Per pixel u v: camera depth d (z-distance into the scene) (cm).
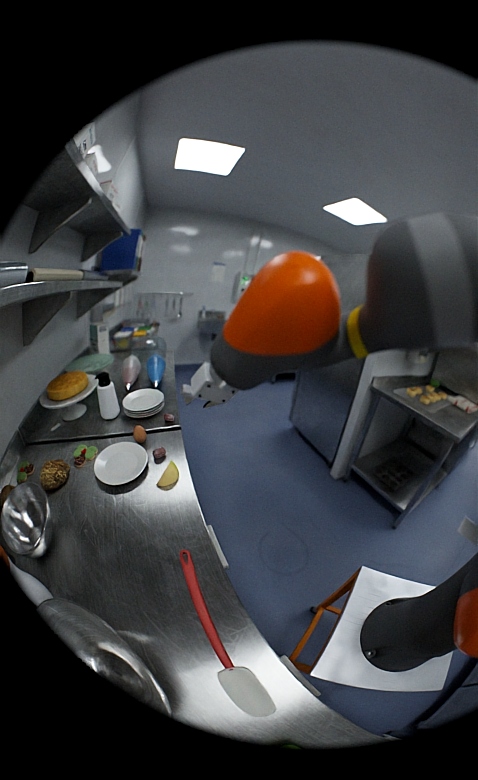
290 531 125.0
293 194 174.3
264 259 311.2
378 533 133.3
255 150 91.0
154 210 170.3
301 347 24.5
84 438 41.1
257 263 308.2
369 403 156.8
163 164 81.0
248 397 284.7
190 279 259.7
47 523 11.3
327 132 67.7
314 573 99.5
